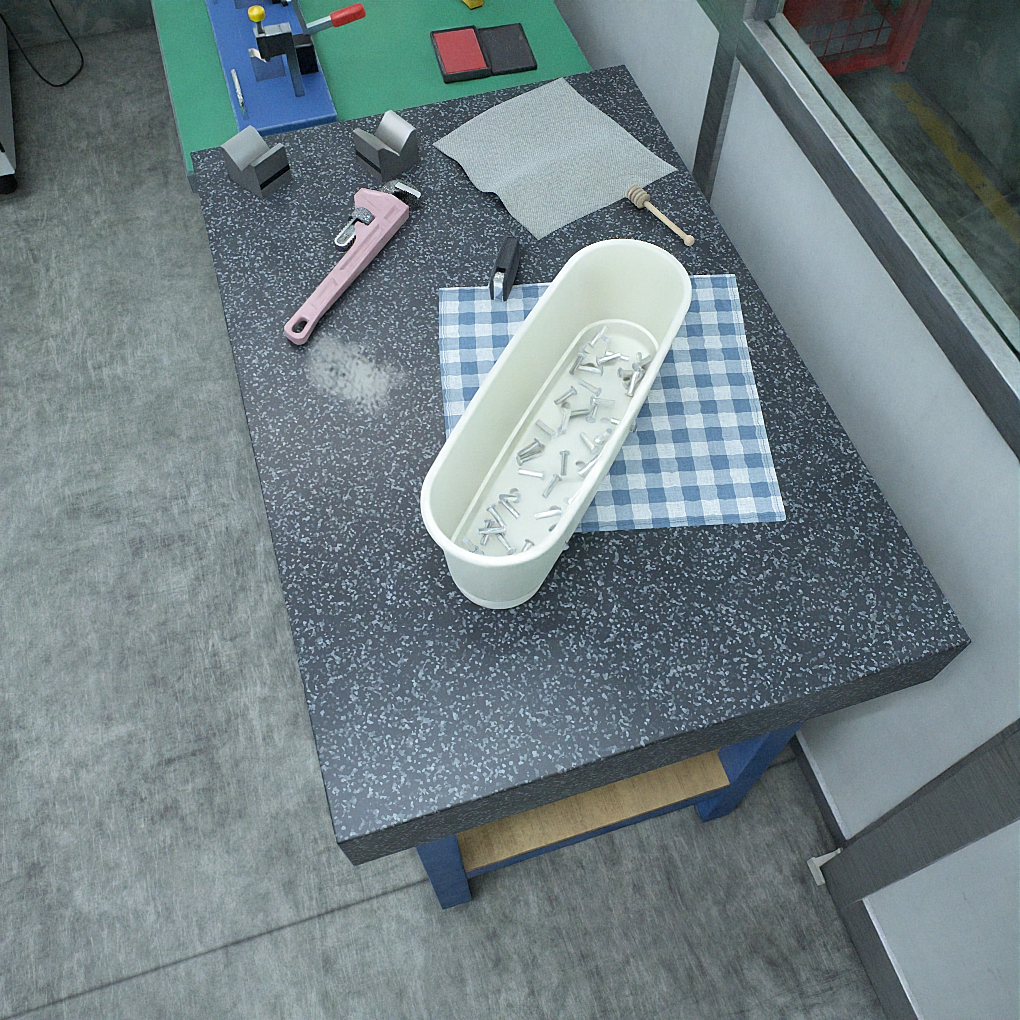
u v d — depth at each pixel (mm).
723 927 1536
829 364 1233
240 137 1174
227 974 1503
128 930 1536
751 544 940
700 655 880
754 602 908
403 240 1153
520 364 919
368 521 954
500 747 837
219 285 1117
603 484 974
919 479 1105
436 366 1054
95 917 1546
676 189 1198
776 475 980
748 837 1607
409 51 1472
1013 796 984
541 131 1252
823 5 2413
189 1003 1482
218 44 1449
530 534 928
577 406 1006
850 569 925
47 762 1675
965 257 986
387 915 1546
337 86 1429
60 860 1591
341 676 871
